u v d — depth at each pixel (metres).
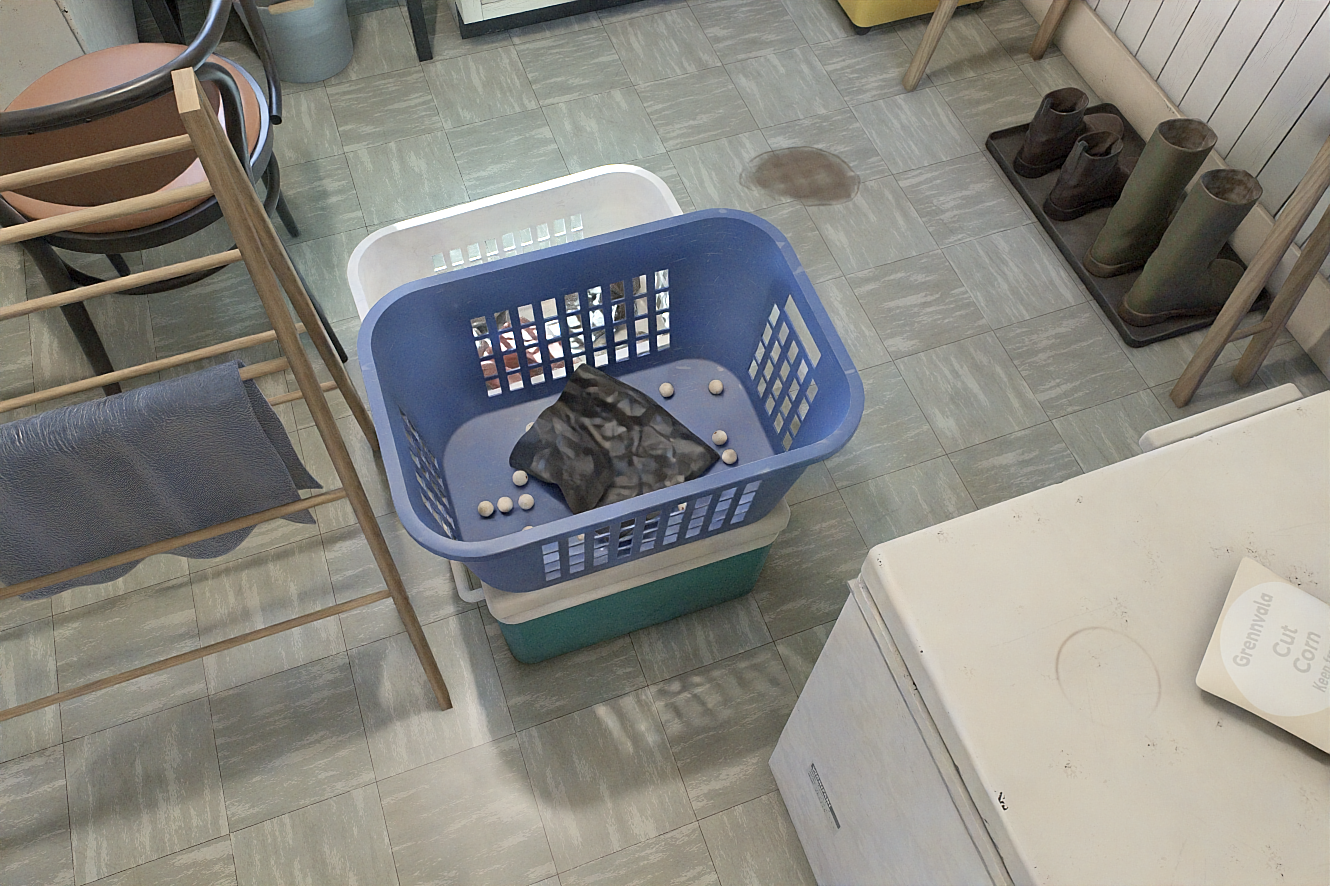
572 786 1.634
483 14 2.379
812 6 2.603
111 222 1.597
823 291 2.147
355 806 1.610
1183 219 1.877
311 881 1.554
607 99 2.414
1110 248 2.108
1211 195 1.799
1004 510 0.946
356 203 2.232
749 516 1.471
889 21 2.508
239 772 1.631
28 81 1.907
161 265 2.133
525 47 2.497
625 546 1.405
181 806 1.602
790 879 1.574
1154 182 1.935
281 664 1.720
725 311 1.572
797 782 1.463
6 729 1.653
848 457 1.949
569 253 1.407
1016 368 2.062
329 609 1.433
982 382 2.043
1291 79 1.964
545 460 1.504
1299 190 1.641
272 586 1.788
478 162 2.302
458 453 1.559
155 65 1.763
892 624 0.921
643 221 1.984
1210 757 0.838
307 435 1.940
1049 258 2.209
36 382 1.982
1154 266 1.991
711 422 1.599
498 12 2.389
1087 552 0.927
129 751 1.642
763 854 1.591
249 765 1.636
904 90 2.458
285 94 2.394
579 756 1.658
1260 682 0.840
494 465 1.550
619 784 1.638
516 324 1.474
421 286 1.369
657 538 1.414
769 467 1.246
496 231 1.919
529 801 1.621
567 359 1.565
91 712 1.671
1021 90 2.470
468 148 2.323
